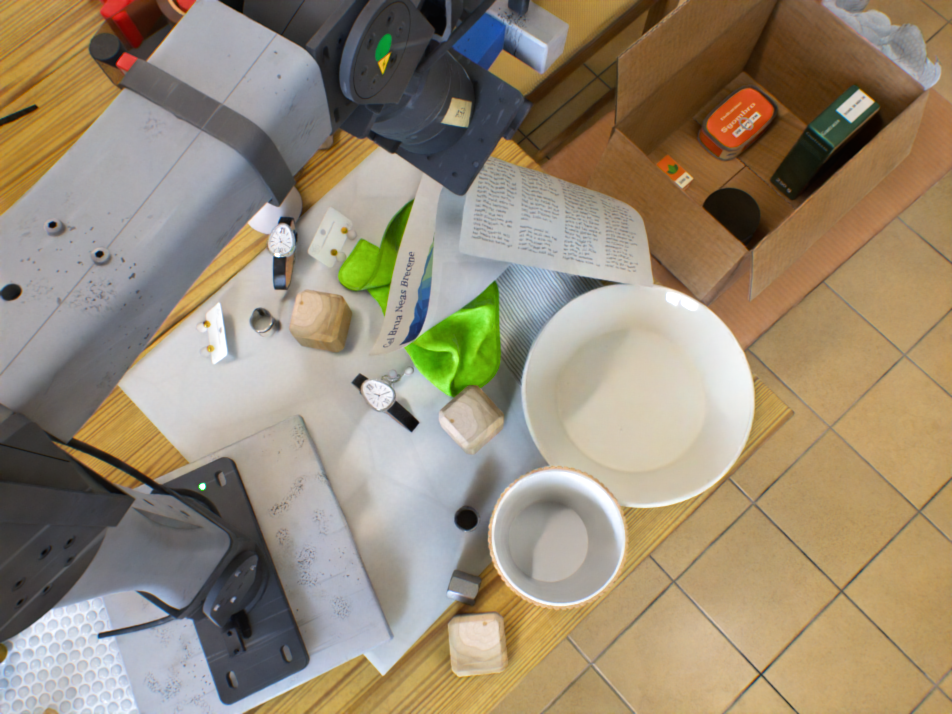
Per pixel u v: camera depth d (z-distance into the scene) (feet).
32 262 0.934
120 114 1.011
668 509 2.339
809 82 3.592
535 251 2.126
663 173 3.087
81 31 2.799
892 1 5.561
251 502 2.313
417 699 2.228
